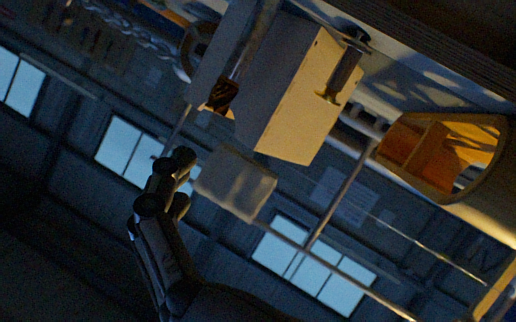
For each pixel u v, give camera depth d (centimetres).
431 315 570.8
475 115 30.1
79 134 644.4
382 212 542.9
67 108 621.7
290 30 32.7
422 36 23.8
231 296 11.4
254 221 128.8
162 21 517.8
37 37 614.3
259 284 619.9
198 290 12.0
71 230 675.4
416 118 45.0
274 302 616.1
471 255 488.8
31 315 521.6
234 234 613.8
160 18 517.9
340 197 121.9
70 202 668.5
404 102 45.1
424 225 534.2
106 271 650.2
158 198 14.3
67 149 636.8
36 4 603.9
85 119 638.1
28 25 614.5
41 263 604.2
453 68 23.7
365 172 540.2
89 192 656.4
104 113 632.1
